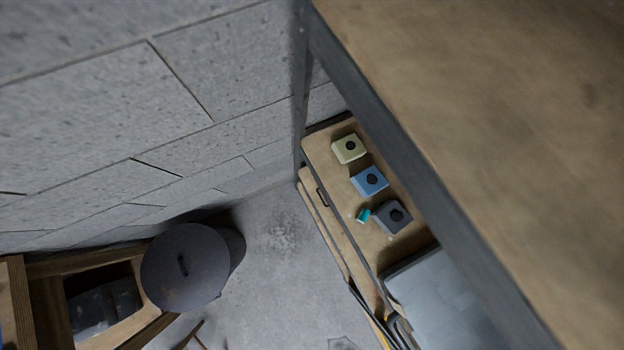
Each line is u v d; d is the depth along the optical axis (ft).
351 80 0.663
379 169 1.951
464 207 0.502
